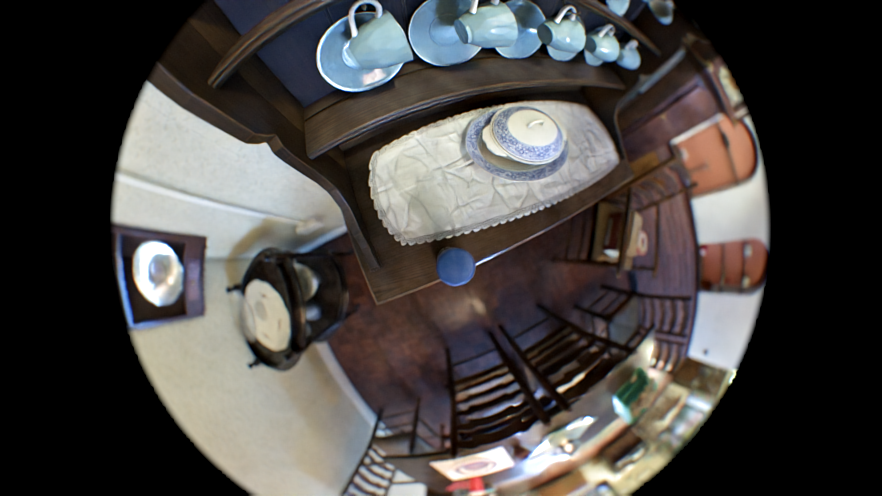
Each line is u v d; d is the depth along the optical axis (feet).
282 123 0.607
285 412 1.473
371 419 3.432
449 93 0.857
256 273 1.884
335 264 3.196
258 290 1.853
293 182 1.664
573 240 4.332
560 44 0.561
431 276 1.396
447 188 1.468
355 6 0.270
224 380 0.787
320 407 2.349
